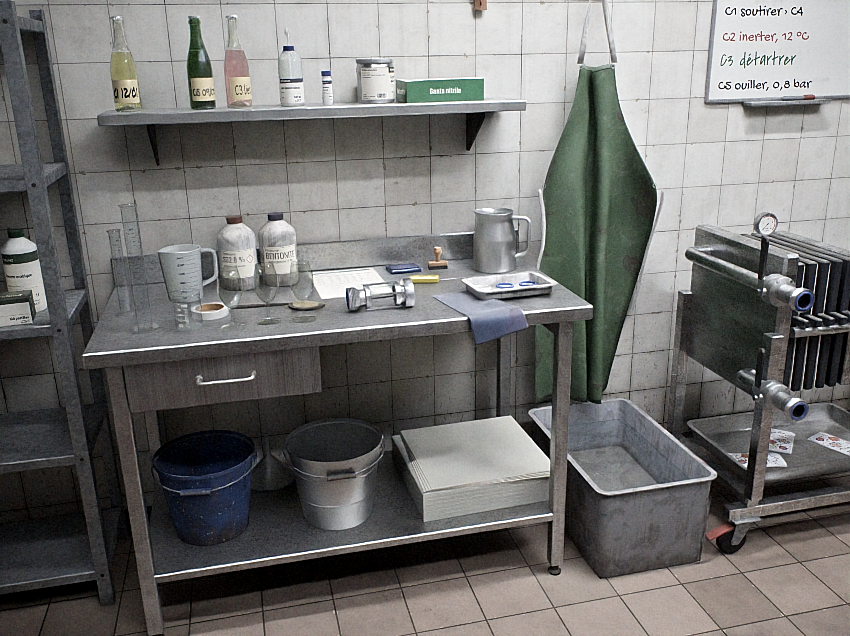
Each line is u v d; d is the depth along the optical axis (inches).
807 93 110.24
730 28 104.64
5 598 93.99
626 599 91.63
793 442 110.43
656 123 106.30
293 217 98.54
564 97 102.17
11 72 73.60
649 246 108.31
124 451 78.37
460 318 81.07
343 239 100.89
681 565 97.50
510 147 102.47
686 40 103.77
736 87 107.41
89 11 86.47
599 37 100.88
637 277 110.92
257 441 106.46
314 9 91.85
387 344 106.70
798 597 91.37
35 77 87.15
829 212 117.13
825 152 113.88
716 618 88.26
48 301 80.54
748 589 92.88
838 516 107.04
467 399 112.15
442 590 93.84
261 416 105.51
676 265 113.66
